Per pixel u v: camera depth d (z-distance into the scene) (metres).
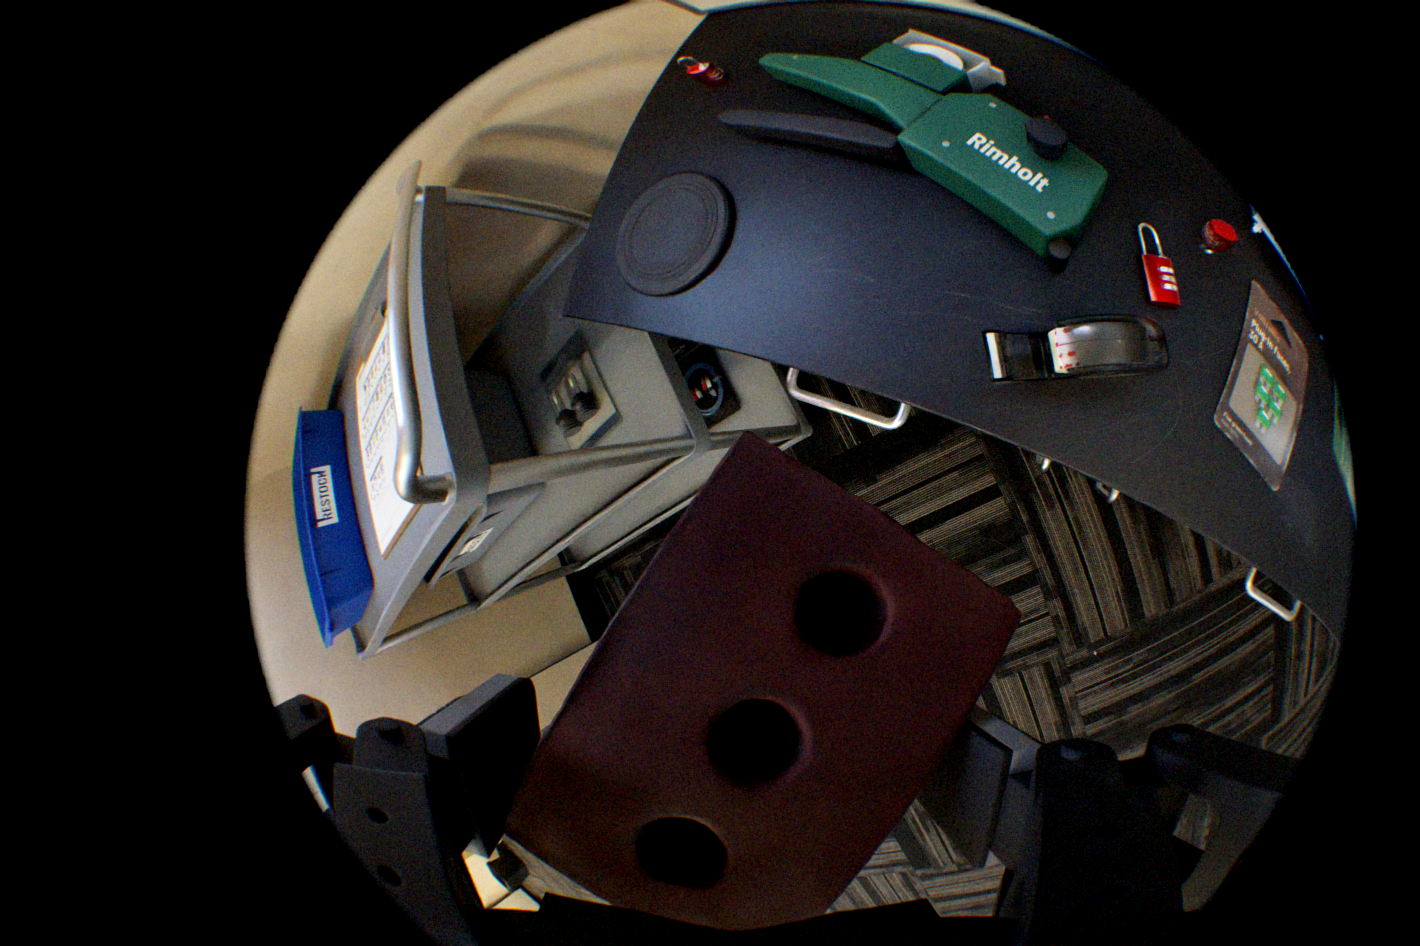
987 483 1.010
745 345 0.319
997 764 0.062
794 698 0.068
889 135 0.218
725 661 0.067
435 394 0.327
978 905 1.233
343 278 0.373
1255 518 0.208
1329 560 0.168
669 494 1.132
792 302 0.300
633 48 0.338
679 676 0.066
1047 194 0.187
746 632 0.068
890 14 0.198
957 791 0.073
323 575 0.437
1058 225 0.190
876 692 0.070
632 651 0.066
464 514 0.374
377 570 0.520
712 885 0.061
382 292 0.417
